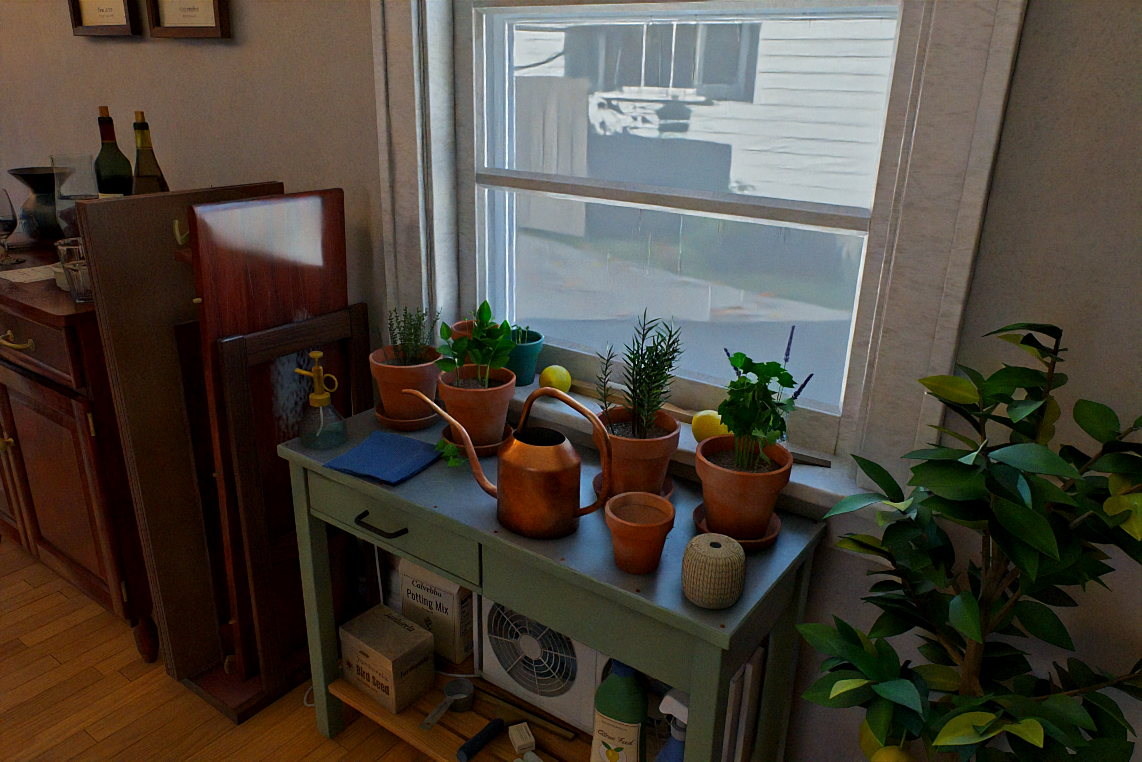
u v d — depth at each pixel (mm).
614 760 1317
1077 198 949
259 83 1731
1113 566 1033
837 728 1338
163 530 1613
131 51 1971
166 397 1562
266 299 1492
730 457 1174
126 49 1981
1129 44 883
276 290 1504
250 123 1785
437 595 1602
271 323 1515
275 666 1687
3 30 2306
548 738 1460
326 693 1579
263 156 1790
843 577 1257
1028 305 1008
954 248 1016
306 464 1375
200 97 1863
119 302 1454
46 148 2350
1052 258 980
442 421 1522
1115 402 983
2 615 1954
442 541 1247
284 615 1745
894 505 837
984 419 945
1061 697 900
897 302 1081
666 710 1228
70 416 1591
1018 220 989
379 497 1282
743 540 1113
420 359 1536
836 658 992
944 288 1036
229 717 1658
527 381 1529
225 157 1871
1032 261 993
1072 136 935
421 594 1626
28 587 2059
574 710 1473
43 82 2257
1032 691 942
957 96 976
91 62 2087
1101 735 858
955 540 1141
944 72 977
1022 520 783
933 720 879
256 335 1475
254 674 1722
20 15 2229
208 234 1365
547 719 1497
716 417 1276
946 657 1042
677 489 1295
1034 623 929
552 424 1492
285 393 1584
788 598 1209
